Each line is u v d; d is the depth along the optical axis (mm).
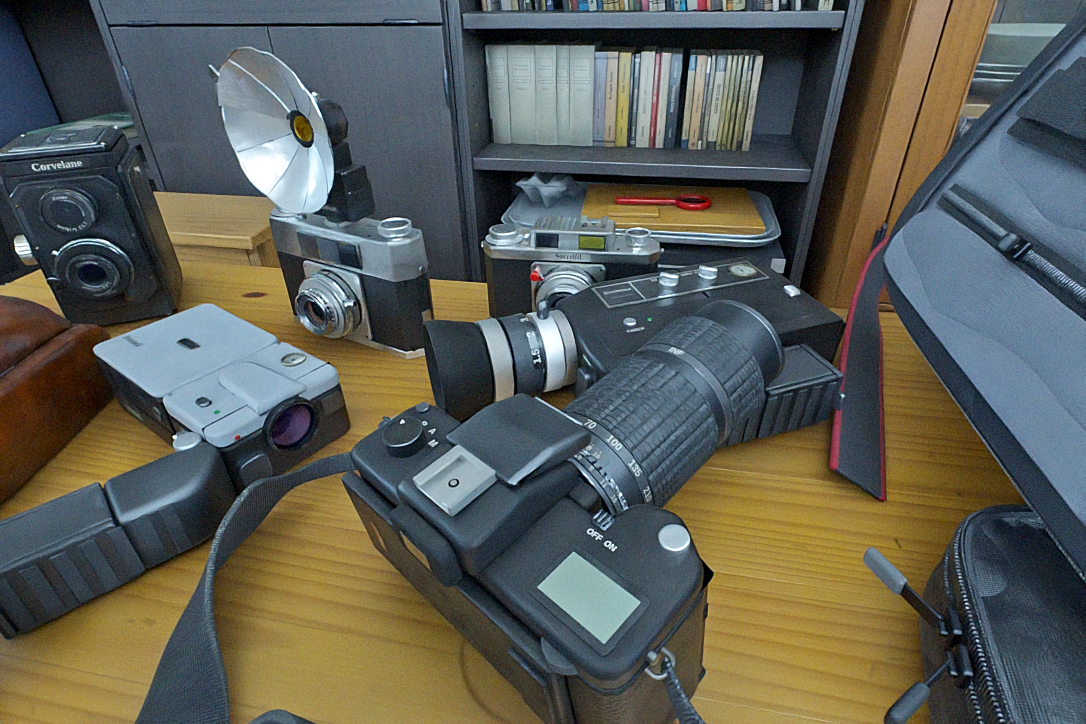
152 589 327
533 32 1207
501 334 420
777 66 1156
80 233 504
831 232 1064
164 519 325
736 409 317
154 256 561
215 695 268
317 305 500
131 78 1114
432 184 1110
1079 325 272
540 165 1081
